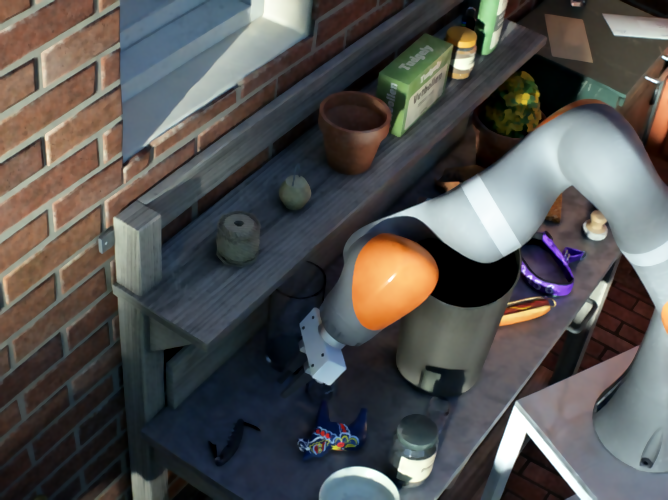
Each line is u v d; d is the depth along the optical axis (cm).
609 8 295.2
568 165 166.0
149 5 181.6
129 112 173.8
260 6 196.8
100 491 206.3
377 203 237.9
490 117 246.5
